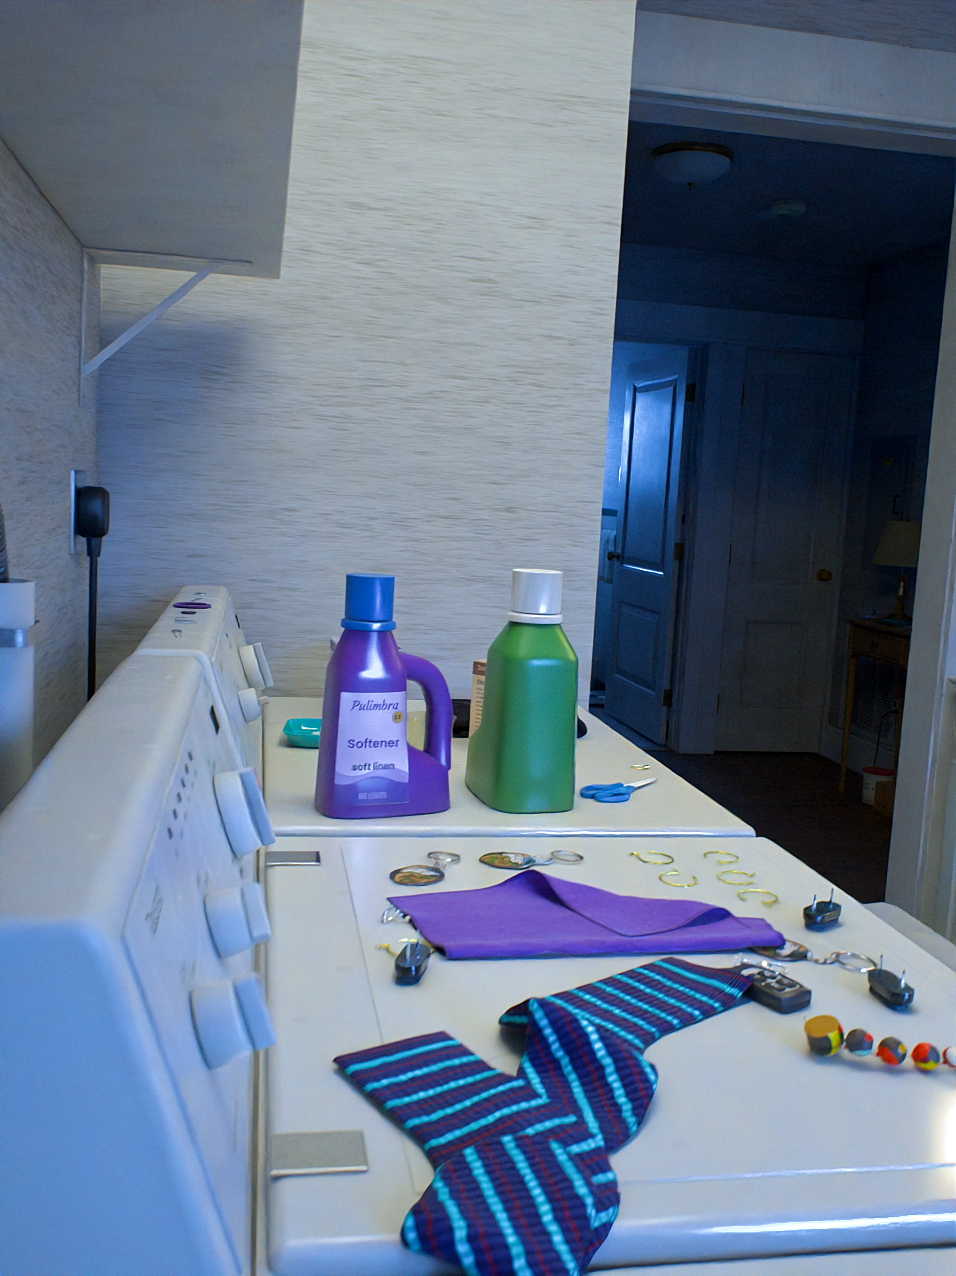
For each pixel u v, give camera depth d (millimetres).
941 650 2778
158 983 491
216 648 1253
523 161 1896
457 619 1970
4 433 1169
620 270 5654
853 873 4148
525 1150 571
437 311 1901
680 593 6027
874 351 5780
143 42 838
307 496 1901
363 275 1874
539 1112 610
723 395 5800
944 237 5181
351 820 1208
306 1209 536
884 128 2596
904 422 5487
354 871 1008
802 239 5370
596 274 1940
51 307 1399
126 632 1877
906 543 5066
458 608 1968
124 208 1364
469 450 1939
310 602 1923
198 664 1089
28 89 956
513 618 1282
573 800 1298
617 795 1372
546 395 1950
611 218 1933
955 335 2758
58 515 1496
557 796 1279
